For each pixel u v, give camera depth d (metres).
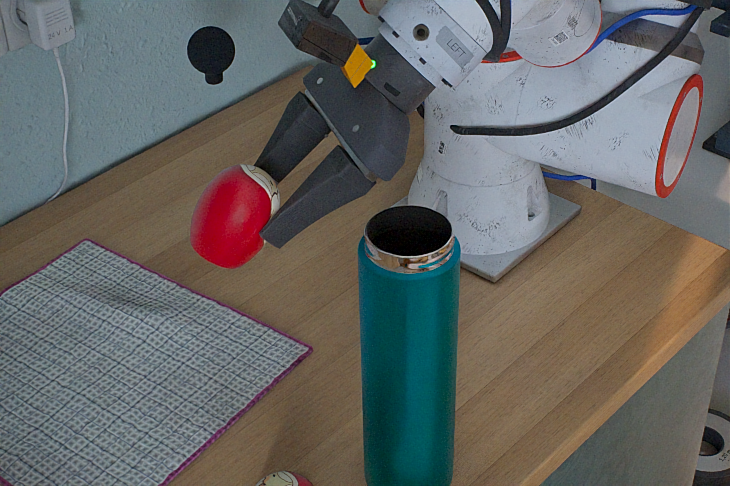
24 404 1.064
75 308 1.167
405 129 0.863
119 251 1.247
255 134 1.424
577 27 0.940
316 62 1.592
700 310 1.155
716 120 1.620
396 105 0.869
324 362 1.106
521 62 1.113
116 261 1.228
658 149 1.057
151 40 1.361
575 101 1.086
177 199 1.320
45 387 1.082
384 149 0.839
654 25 1.063
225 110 1.470
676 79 1.071
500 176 1.182
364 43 0.944
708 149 1.556
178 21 1.381
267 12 1.485
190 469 1.005
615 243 1.242
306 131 0.922
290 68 1.558
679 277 1.195
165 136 1.439
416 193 1.241
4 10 1.190
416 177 1.251
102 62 1.321
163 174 1.360
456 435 1.030
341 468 1.003
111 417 1.049
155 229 1.276
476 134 1.135
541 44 0.938
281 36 1.521
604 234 1.254
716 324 1.237
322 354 1.115
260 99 1.489
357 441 1.027
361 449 1.019
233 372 1.093
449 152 1.177
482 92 1.123
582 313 1.154
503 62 1.106
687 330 1.139
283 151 0.924
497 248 1.213
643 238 1.248
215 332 1.138
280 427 1.042
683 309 1.156
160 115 1.419
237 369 1.097
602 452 1.134
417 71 0.861
